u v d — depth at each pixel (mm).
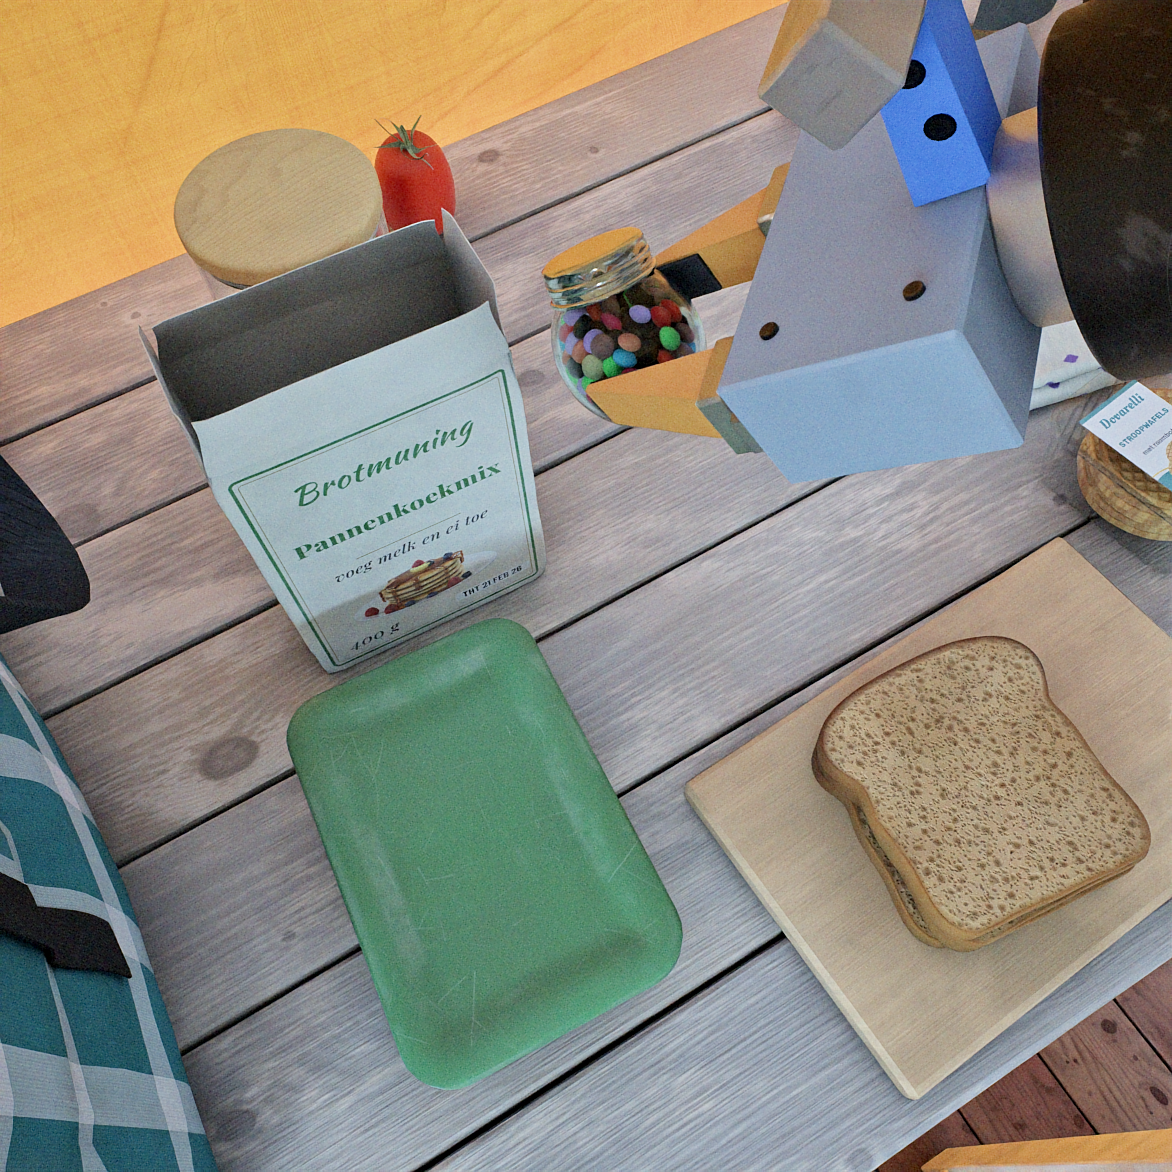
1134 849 453
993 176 285
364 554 505
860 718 488
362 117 796
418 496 489
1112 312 264
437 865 461
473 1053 420
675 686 572
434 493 493
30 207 723
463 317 416
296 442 424
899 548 608
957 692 492
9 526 367
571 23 828
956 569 600
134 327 717
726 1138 465
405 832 468
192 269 742
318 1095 481
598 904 449
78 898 423
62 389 693
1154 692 540
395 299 483
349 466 450
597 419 662
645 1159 463
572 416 664
